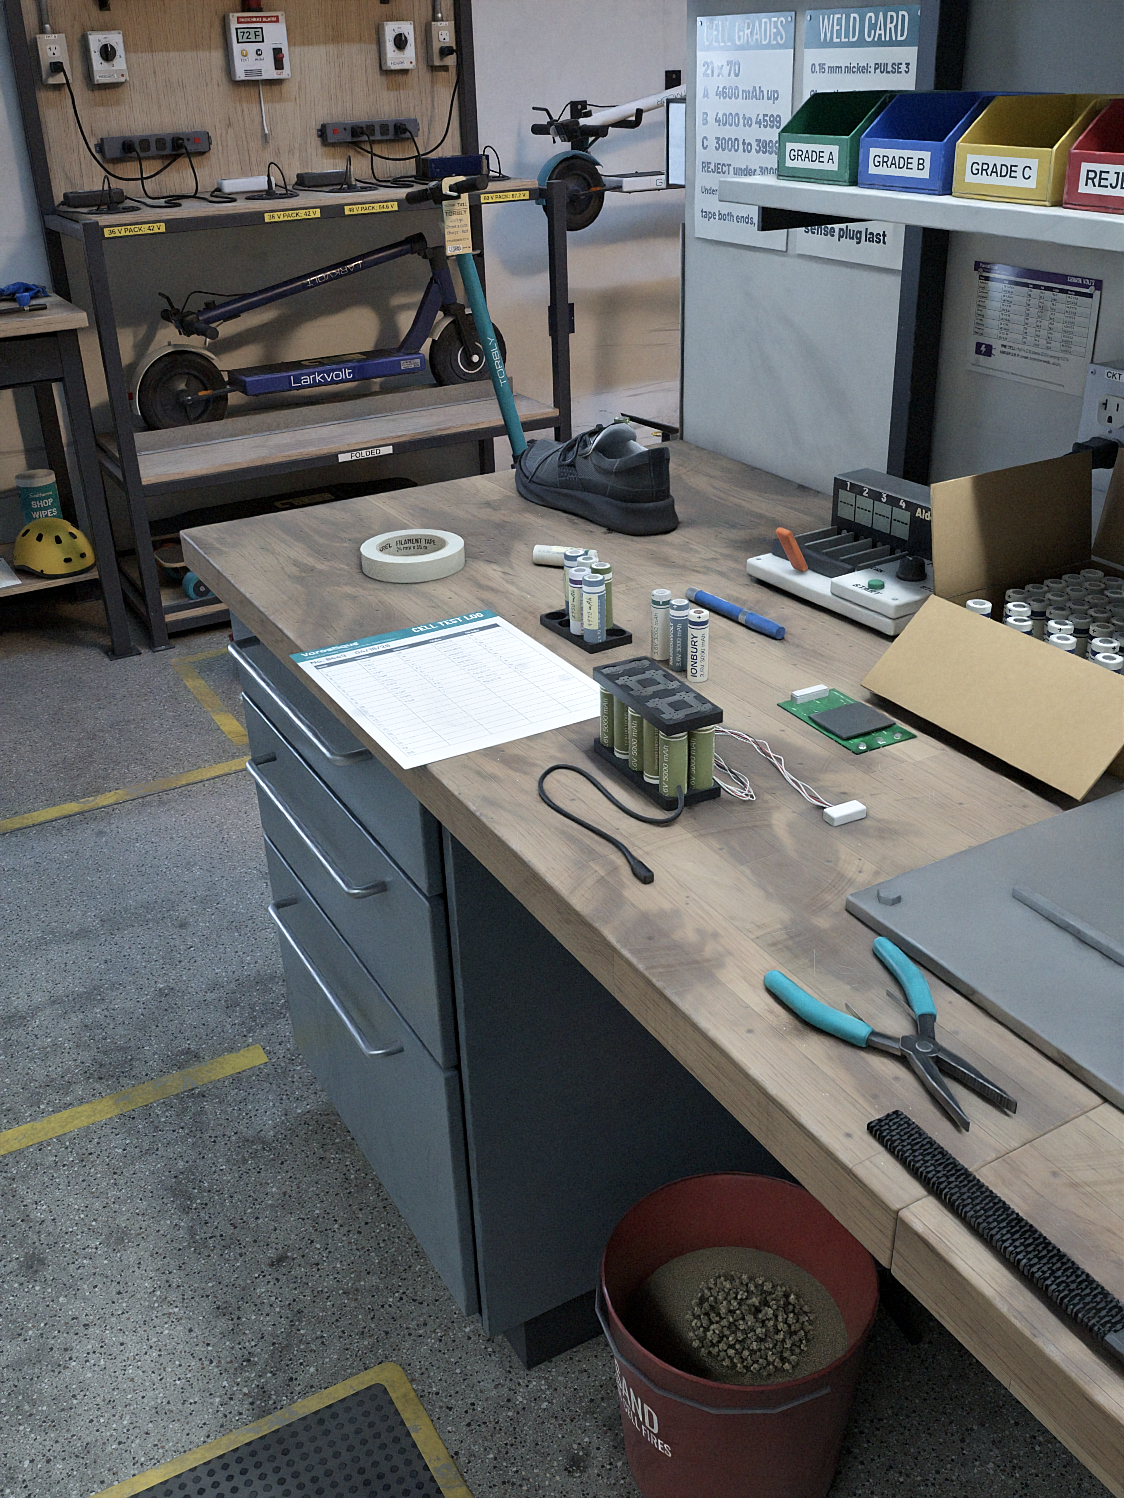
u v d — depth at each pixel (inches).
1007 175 41.61
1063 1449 59.65
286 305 161.29
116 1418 62.51
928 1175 26.77
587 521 65.36
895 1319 64.57
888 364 62.42
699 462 74.05
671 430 82.41
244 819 112.29
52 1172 76.85
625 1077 58.89
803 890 36.46
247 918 99.33
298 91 151.21
